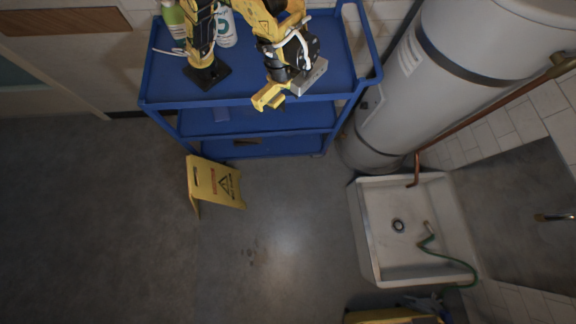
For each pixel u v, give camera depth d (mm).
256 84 863
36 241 1427
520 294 1014
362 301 1334
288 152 1475
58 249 1412
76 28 992
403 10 1043
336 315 1307
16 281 1345
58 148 1661
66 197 1531
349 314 1213
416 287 1365
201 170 1097
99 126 1732
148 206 1517
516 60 603
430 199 1508
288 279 1371
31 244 1420
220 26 828
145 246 1426
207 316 1296
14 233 1443
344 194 1567
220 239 1448
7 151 1646
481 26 584
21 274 1359
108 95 1482
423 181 1489
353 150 1535
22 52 1111
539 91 892
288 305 1321
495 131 1078
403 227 1454
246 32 961
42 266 1376
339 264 1405
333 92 854
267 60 434
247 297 1333
